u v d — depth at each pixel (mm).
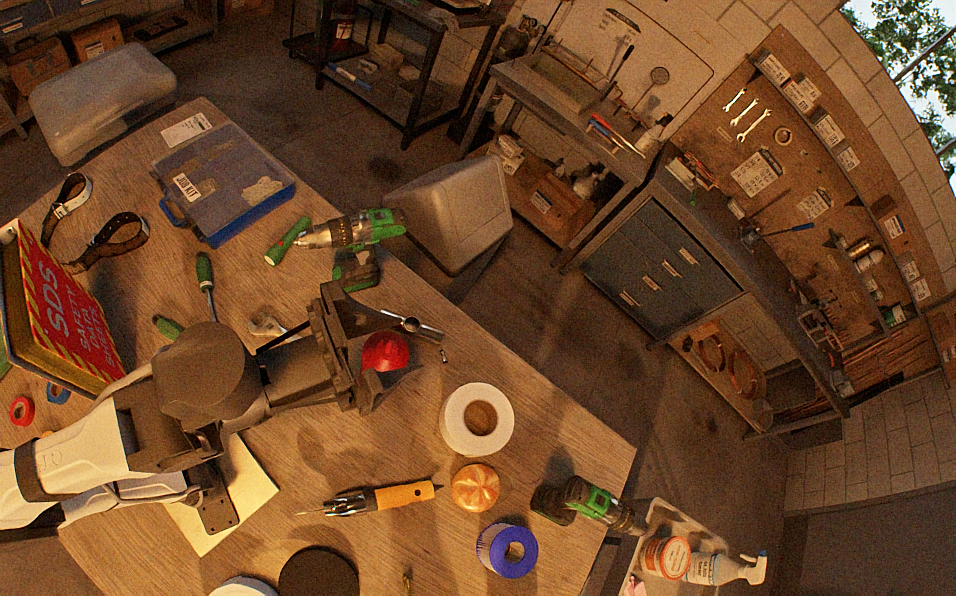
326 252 770
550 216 2057
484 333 862
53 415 339
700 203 1606
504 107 2235
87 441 147
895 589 1017
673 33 1397
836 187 1430
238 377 179
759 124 1491
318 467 581
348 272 702
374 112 2164
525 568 582
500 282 1979
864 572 1292
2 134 686
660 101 1707
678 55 1470
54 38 763
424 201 969
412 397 721
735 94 1458
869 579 1225
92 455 145
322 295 278
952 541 857
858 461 1882
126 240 540
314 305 267
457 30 1448
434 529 621
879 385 1888
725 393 2201
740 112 1509
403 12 1376
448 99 2291
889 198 1209
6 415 270
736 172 1750
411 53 2218
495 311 1881
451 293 1331
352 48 2200
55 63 815
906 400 1719
